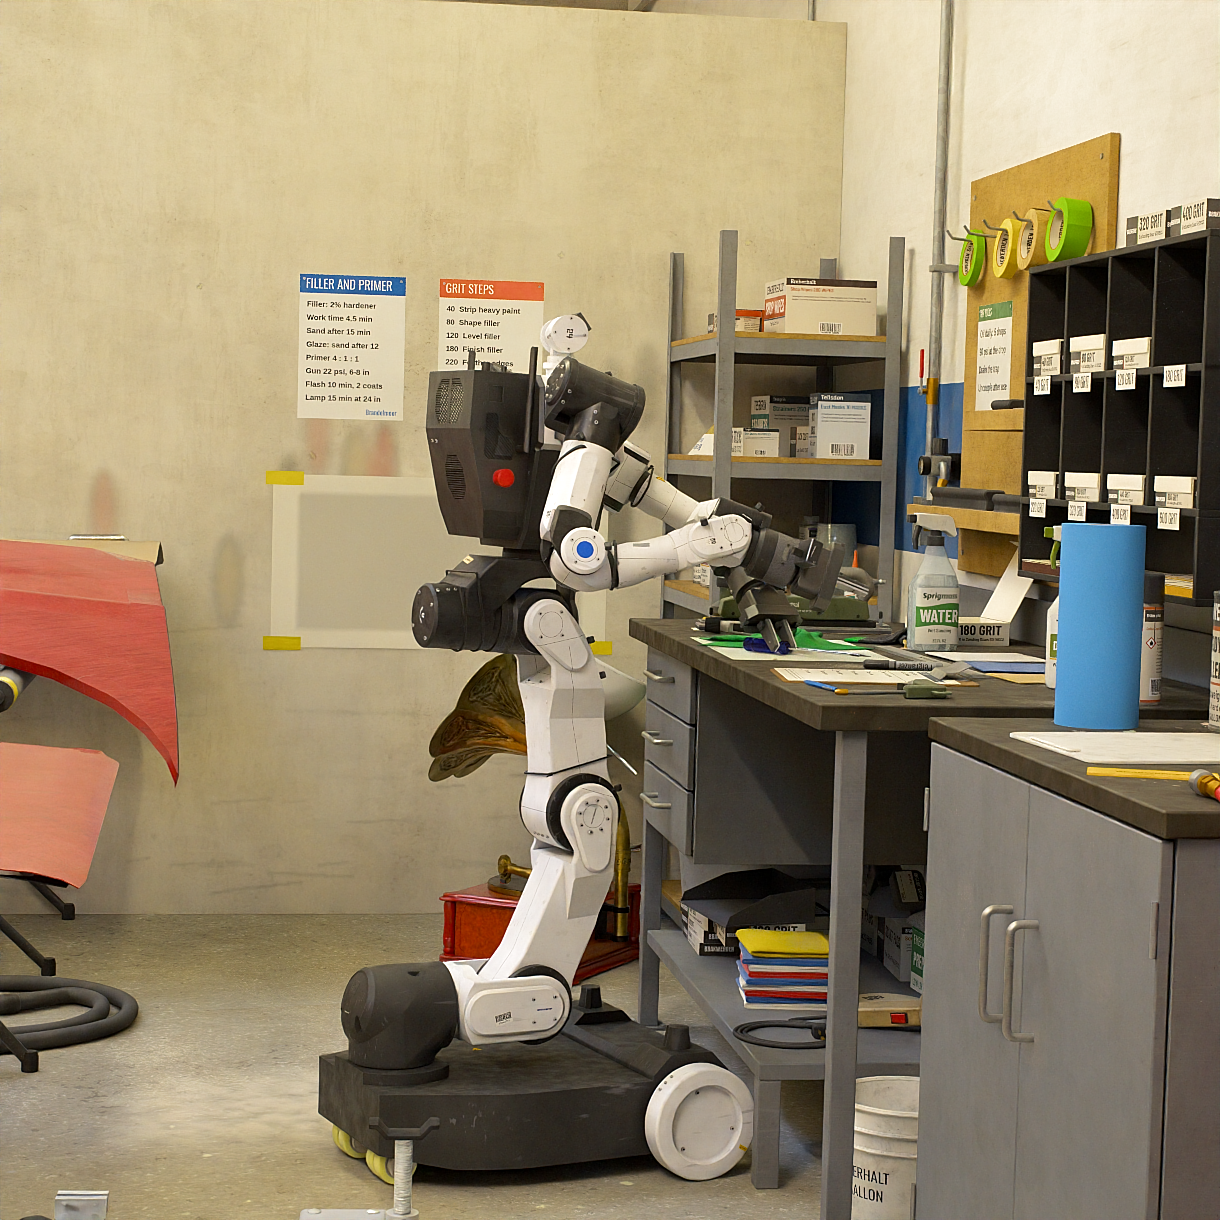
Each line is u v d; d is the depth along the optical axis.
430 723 6.767
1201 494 3.774
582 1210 4.185
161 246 6.577
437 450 4.424
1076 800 2.934
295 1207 4.159
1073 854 2.943
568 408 4.202
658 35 6.730
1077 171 4.846
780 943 4.775
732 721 4.923
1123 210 4.650
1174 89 4.405
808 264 6.832
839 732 3.745
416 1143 4.248
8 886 6.632
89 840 2.550
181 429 6.617
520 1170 4.407
